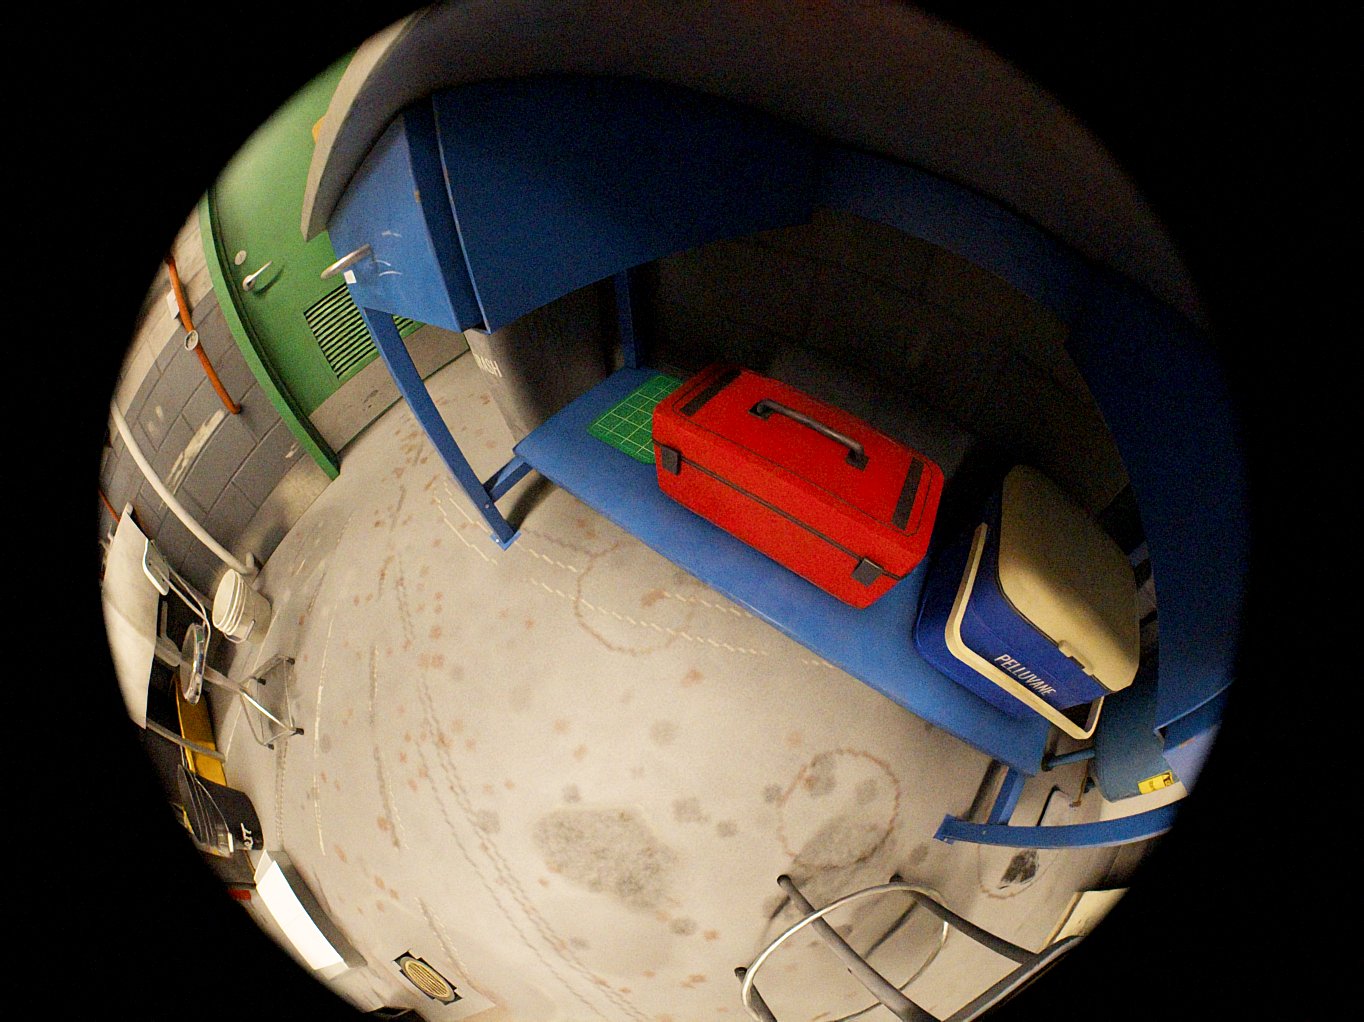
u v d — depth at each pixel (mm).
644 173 171
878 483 479
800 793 577
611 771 617
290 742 513
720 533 682
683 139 166
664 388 929
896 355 584
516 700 693
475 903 396
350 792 491
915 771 567
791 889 408
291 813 366
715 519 663
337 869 319
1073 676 266
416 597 823
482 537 927
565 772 611
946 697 482
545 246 163
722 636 777
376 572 862
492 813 543
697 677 727
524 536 927
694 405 568
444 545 914
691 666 741
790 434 532
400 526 955
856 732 639
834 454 509
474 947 307
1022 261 248
